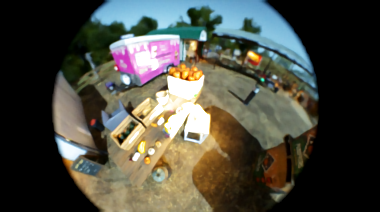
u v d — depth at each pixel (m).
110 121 1.420
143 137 1.088
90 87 3.822
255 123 2.330
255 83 4.792
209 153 1.728
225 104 2.931
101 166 1.028
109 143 1.635
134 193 0.978
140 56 2.475
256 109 2.831
